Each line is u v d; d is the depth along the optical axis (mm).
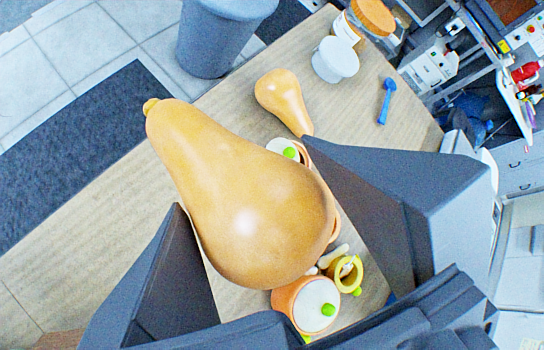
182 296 86
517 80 1172
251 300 308
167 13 1576
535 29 802
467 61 1555
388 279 77
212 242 108
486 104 1620
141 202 325
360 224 85
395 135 456
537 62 1000
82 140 1213
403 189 51
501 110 1513
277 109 366
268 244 95
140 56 1432
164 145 136
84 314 263
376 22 405
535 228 1241
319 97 440
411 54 1767
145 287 73
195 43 1189
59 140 1188
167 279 85
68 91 1281
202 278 106
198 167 122
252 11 950
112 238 303
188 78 1444
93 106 1279
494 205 424
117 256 297
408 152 60
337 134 422
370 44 533
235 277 103
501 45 1040
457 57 1498
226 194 109
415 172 53
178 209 123
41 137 1173
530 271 1063
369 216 72
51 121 1209
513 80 1201
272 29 1708
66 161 1164
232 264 101
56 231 291
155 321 67
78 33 1406
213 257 109
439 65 1462
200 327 84
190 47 1240
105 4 1513
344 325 314
